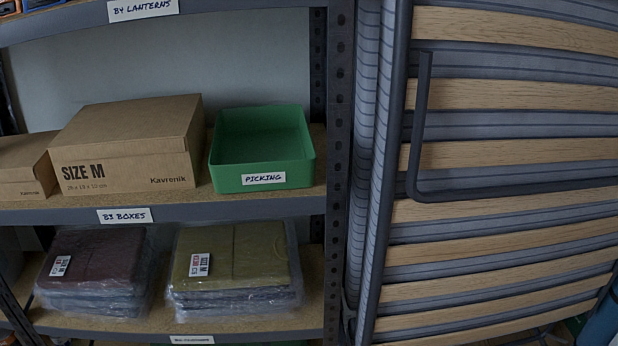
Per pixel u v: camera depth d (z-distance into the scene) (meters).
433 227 0.699
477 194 0.623
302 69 0.860
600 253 0.787
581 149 0.619
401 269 0.748
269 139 0.829
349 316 1.196
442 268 0.760
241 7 0.495
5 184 0.626
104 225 1.035
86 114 0.720
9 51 0.749
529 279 0.792
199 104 0.761
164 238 1.073
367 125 0.759
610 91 0.560
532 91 0.553
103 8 0.472
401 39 0.495
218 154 0.743
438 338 0.867
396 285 0.750
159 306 0.897
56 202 0.645
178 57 0.819
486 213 0.672
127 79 0.831
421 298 0.803
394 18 0.509
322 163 0.749
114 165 0.641
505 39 0.507
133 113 0.710
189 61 0.827
